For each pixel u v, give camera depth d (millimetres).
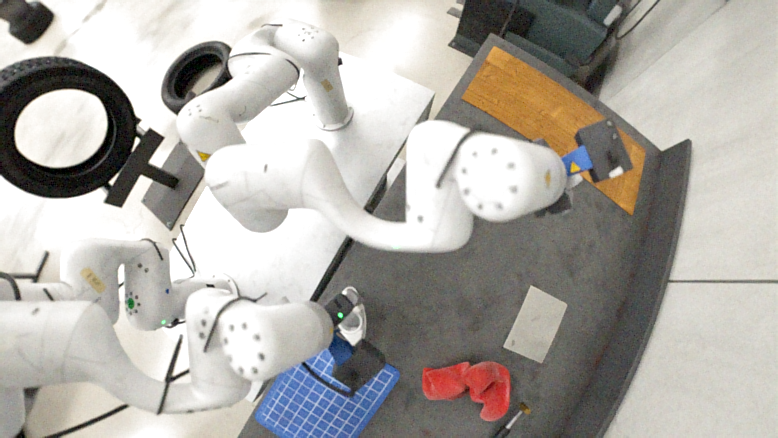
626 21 1311
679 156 547
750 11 423
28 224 1480
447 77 1676
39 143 1629
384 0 1826
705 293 371
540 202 233
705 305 360
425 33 1753
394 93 783
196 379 235
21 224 1479
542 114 636
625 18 1344
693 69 613
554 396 511
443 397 487
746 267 309
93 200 1520
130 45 1807
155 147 1139
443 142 247
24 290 216
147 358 1327
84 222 1487
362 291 558
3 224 1477
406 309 552
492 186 215
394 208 589
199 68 1649
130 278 373
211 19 1822
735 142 408
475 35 1545
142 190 1532
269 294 677
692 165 525
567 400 508
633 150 624
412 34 1749
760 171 334
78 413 1219
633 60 1063
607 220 587
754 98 379
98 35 1866
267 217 360
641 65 969
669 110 688
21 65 516
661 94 758
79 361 156
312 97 626
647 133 779
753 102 380
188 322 249
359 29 1758
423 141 261
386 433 501
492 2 1252
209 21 1818
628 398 419
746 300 288
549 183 227
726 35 497
